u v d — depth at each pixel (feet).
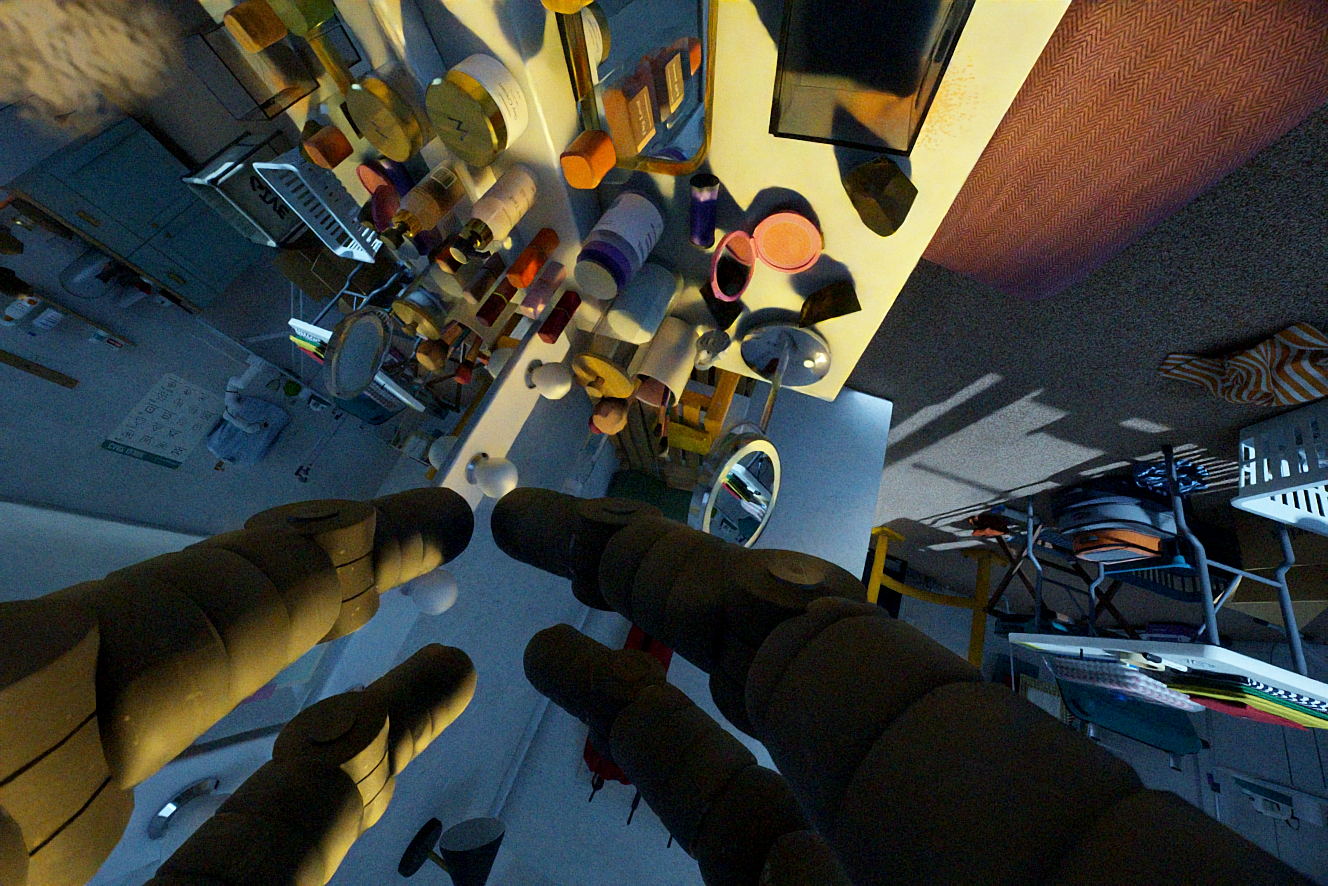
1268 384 2.320
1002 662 9.938
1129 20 0.911
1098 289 2.705
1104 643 3.502
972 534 6.832
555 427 2.353
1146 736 4.020
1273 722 2.592
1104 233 1.379
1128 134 1.107
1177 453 3.596
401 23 0.696
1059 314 3.027
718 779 0.171
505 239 1.223
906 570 11.075
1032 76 1.125
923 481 6.490
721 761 0.179
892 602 9.851
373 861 1.749
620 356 2.422
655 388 1.764
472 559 1.920
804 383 1.581
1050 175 1.318
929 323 3.755
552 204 1.111
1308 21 0.768
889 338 4.169
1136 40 0.938
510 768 3.402
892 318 3.918
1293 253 1.941
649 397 1.745
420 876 2.304
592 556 0.203
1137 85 1.007
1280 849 4.927
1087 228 1.396
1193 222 2.082
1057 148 1.239
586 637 0.285
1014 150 1.310
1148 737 4.015
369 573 0.166
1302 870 4.628
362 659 1.155
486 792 3.052
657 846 3.221
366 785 0.164
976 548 7.945
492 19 0.698
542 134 0.907
